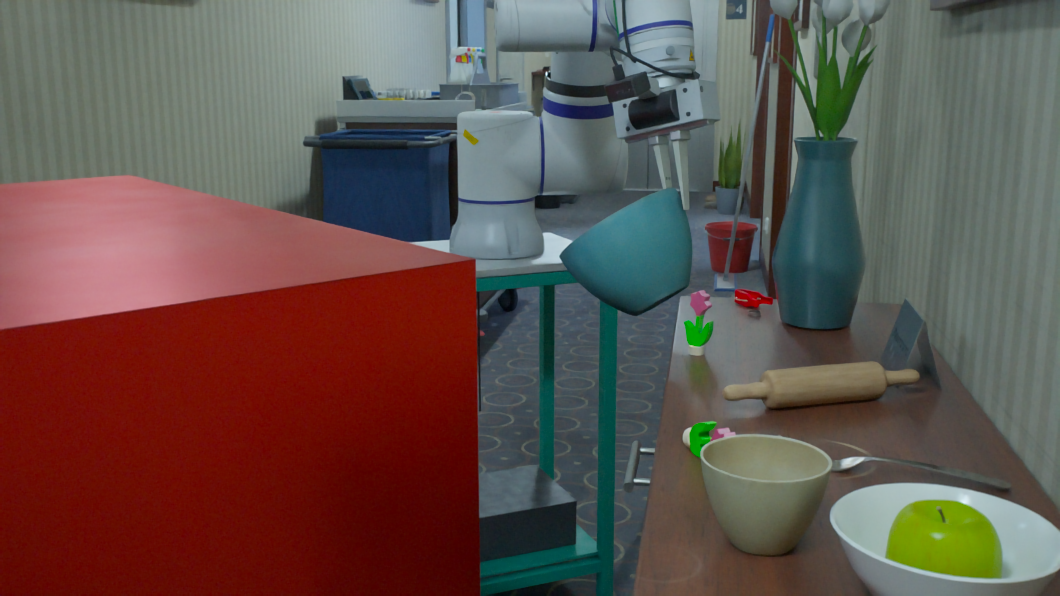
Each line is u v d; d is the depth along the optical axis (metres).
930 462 0.982
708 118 1.332
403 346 0.776
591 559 2.233
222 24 3.184
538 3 1.441
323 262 0.794
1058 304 0.912
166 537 0.683
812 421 1.095
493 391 3.805
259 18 3.439
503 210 2.083
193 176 3.039
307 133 3.879
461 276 0.799
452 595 0.847
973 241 1.214
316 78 3.947
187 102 2.989
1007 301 1.067
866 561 0.672
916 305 1.533
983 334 1.155
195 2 3.015
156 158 2.833
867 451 1.010
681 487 0.928
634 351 4.318
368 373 0.761
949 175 1.349
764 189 6.114
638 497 2.877
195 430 0.684
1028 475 0.950
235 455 0.705
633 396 3.740
